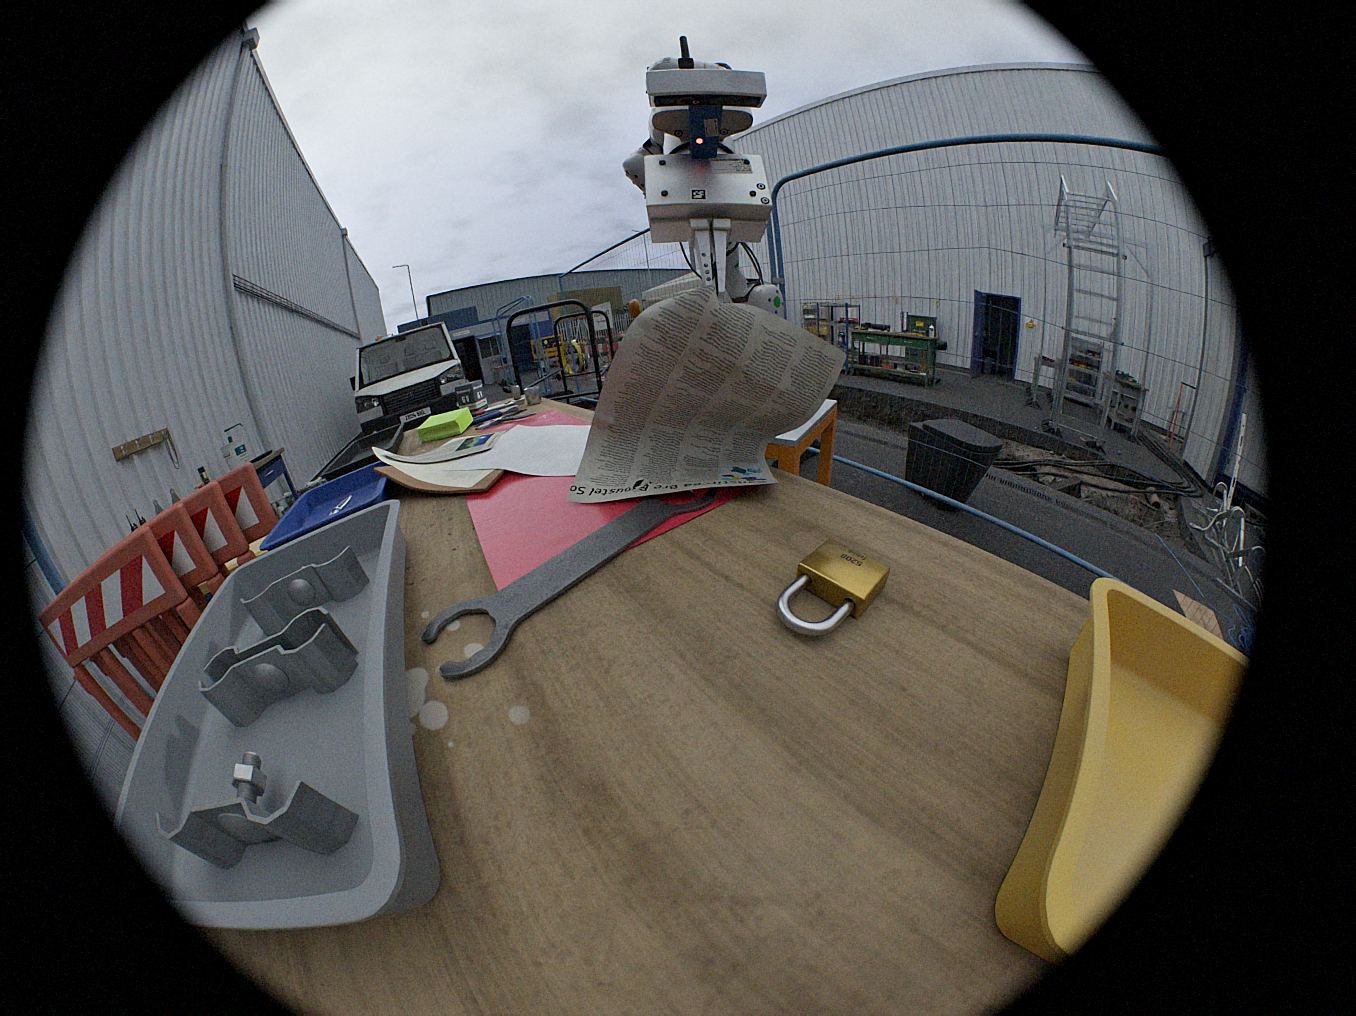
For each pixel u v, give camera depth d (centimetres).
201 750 7.6
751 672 16.3
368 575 26.9
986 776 7.6
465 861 8.3
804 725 13.0
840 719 12.8
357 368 462.4
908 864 6.2
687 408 35.9
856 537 24.6
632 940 5.9
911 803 8.3
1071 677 8.2
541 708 15.6
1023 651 11.8
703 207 23.7
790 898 6.6
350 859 6.7
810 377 30.3
